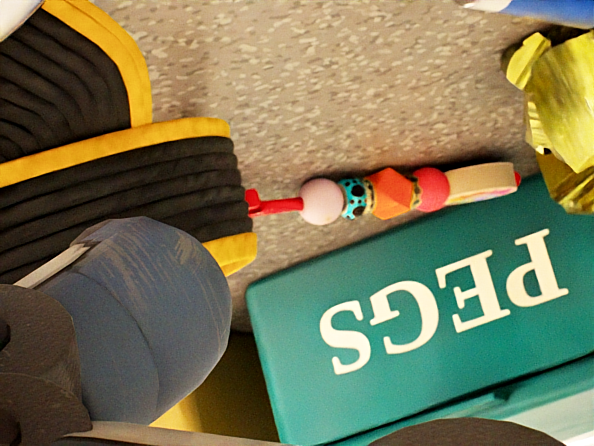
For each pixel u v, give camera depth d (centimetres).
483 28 46.0
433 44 46.2
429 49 46.4
